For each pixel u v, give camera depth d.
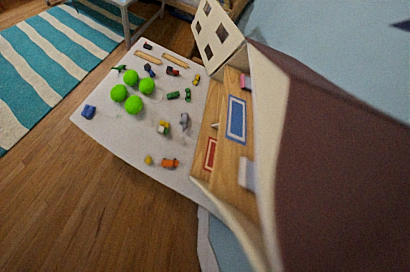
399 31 0.228
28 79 0.807
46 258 0.408
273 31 0.735
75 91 0.859
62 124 0.679
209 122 0.535
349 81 0.264
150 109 0.540
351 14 0.314
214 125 0.494
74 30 1.296
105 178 0.544
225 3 1.720
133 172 0.591
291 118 0.171
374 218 0.129
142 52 0.770
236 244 0.347
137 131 0.462
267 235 0.133
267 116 0.224
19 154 0.532
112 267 0.410
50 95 0.778
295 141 0.156
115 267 0.410
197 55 1.416
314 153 0.147
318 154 0.147
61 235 0.427
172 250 0.441
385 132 0.160
